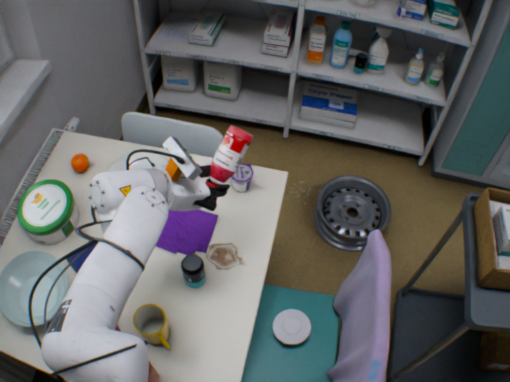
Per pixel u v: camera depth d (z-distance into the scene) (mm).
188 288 1149
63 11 1451
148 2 2220
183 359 1031
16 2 1205
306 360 1320
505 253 1066
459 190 2325
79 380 478
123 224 617
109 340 492
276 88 2554
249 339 1073
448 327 1735
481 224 1155
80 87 1749
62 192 1216
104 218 723
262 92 2527
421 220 2195
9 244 1184
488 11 1556
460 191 2321
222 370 1020
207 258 1205
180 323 1088
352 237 1985
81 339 486
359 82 2053
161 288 1143
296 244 2087
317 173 2346
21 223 1143
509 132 1930
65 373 477
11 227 1287
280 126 2410
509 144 1990
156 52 2152
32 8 1252
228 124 2528
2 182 1323
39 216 1162
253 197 1333
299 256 2050
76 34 1597
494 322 1034
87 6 1615
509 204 1200
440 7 1690
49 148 1494
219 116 2564
